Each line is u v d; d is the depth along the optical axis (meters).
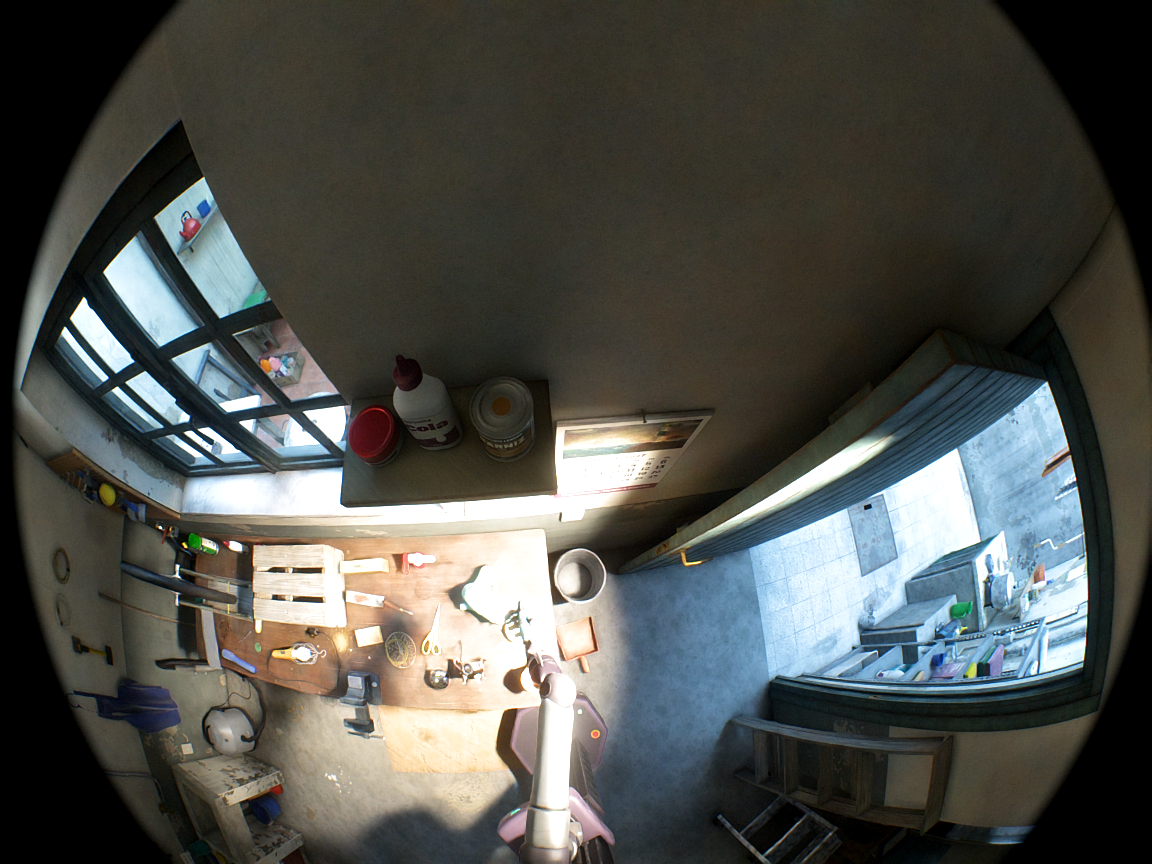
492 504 1.023
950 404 0.369
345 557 1.234
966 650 1.250
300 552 1.066
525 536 1.367
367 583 1.210
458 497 0.427
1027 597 0.951
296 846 0.845
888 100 0.150
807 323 0.452
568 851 0.397
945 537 2.487
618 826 1.489
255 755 1.198
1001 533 1.615
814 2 0.097
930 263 0.324
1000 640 0.945
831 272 0.360
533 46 0.151
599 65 0.169
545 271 0.338
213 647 0.899
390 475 0.426
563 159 0.236
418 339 0.390
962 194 0.206
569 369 0.495
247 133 0.123
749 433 0.806
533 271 0.336
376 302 0.326
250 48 0.065
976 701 0.494
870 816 0.666
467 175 0.233
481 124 0.197
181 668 0.934
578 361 0.481
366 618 1.154
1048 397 1.454
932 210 0.245
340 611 1.106
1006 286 0.326
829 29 0.114
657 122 0.212
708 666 1.983
